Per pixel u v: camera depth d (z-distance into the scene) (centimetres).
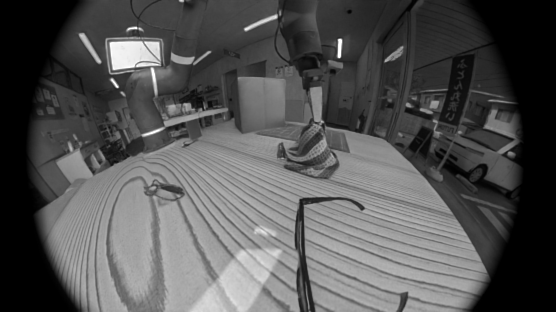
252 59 241.7
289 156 29.7
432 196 12.8
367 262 8.1
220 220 14.9
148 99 28.2
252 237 13.0
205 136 54.8
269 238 12.9
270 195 20.1
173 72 30.3
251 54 235.4
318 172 24.8
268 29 160.7
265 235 13.3
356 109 268.2
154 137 36.2
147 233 9.8
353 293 5.6
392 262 6.9
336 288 6.6
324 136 25.3
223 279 7.8
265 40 200.6
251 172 26.5
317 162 25.4
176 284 5.8
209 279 7.4
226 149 38.7
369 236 11.1
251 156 33.8
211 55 248.8
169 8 50.6
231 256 10.4
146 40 18.8
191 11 15.8
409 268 5.1
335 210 16.3
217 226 13.9
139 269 5.1
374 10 59.3
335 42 184.9
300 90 227.1
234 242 12.1
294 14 12.4
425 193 14.3
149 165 27.9
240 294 6.6
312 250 11.1
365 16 77.7
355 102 288.6
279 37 184.0
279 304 5.9
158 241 9.5
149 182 20.3
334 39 172.9
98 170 57.2
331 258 9.8
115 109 247.7
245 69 282.1
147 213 12.8
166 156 34.2
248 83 43.9
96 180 14.9
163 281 5.4
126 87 18.7
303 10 11.4
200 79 383.3
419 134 141.3
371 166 27.3
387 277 5.7
